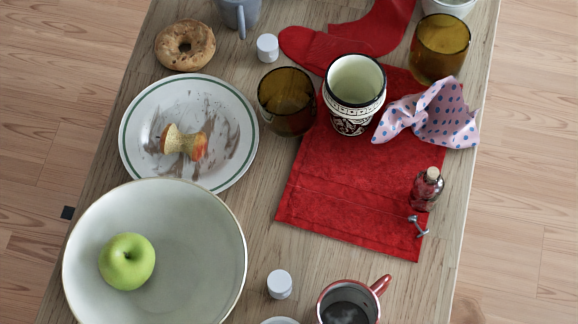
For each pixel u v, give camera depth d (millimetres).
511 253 2051
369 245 1101
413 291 1079
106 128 1181
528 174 2136
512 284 2020
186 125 1176
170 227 1105
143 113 1173
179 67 1196
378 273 1090
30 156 2176
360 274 1089
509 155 2159
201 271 1085
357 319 1059
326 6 1260
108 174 1152
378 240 1104
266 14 1256
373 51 1205
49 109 2232
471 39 1233
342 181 1139
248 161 1138
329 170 1146
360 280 1086
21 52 2306
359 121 1112
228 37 1240
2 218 2107
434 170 1033
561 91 2233
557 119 2199
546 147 2166
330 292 1026
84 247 1066
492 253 2052
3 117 2224
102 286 1069
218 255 1083
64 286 1016
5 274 2047
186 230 1102
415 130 1153
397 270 1091
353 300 1060
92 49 2307
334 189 1134
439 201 1129
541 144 2170
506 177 2134
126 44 2312
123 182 1147
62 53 2303
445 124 1142
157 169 1143
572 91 2232
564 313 1989
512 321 1983
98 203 1063
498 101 2223
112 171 1154
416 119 1136
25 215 2110
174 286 1079
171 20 1254
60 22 2344
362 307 1059
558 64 2267
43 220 2104
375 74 1098
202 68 1219
